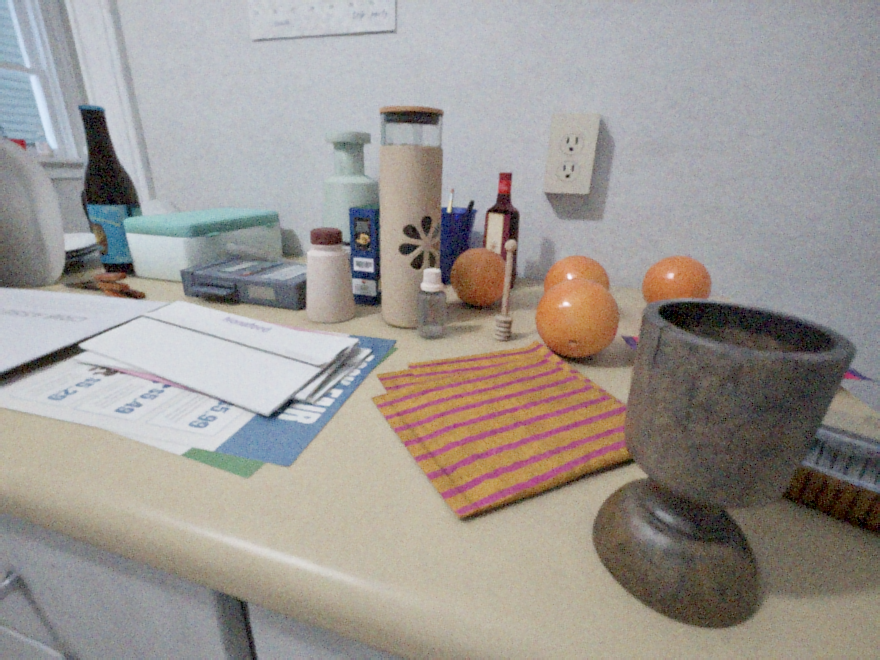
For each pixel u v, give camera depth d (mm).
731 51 567
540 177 690
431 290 447
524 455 272
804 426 144
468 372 382
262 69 769
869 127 552
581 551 210
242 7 742
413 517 228
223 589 213
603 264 707
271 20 730
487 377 374
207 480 250
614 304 395
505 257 637
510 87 660
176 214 715
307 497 240
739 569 177
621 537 195
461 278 544
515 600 185
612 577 197
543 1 610
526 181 699
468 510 226
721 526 184
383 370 392
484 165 710
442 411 320
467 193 734
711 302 192
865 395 657
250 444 282
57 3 2464
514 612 180
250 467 261
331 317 503
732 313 189
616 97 623
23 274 621
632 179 652
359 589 191
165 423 302
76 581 294
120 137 893
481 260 539
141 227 640
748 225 628
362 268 560
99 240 670
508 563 203
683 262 521
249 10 736
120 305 504
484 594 188
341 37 709
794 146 581
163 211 828
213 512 228
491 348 446
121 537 227
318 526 220
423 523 224
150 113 870
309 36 724
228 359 370
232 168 856
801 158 583
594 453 267
